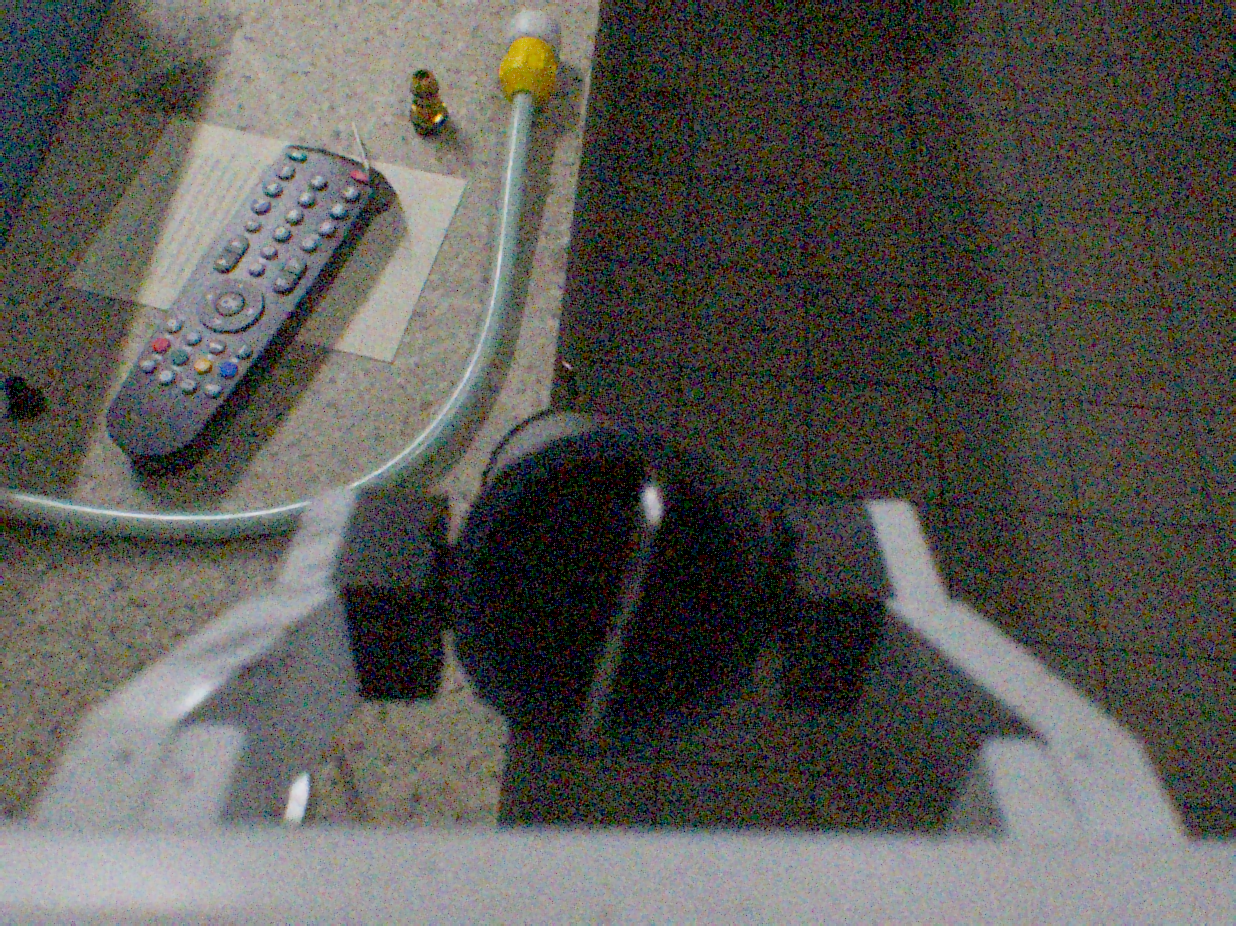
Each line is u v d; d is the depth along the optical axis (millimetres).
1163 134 1815
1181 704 1320
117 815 73
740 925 60
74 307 499
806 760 1269
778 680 105
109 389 478
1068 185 1746
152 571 436
